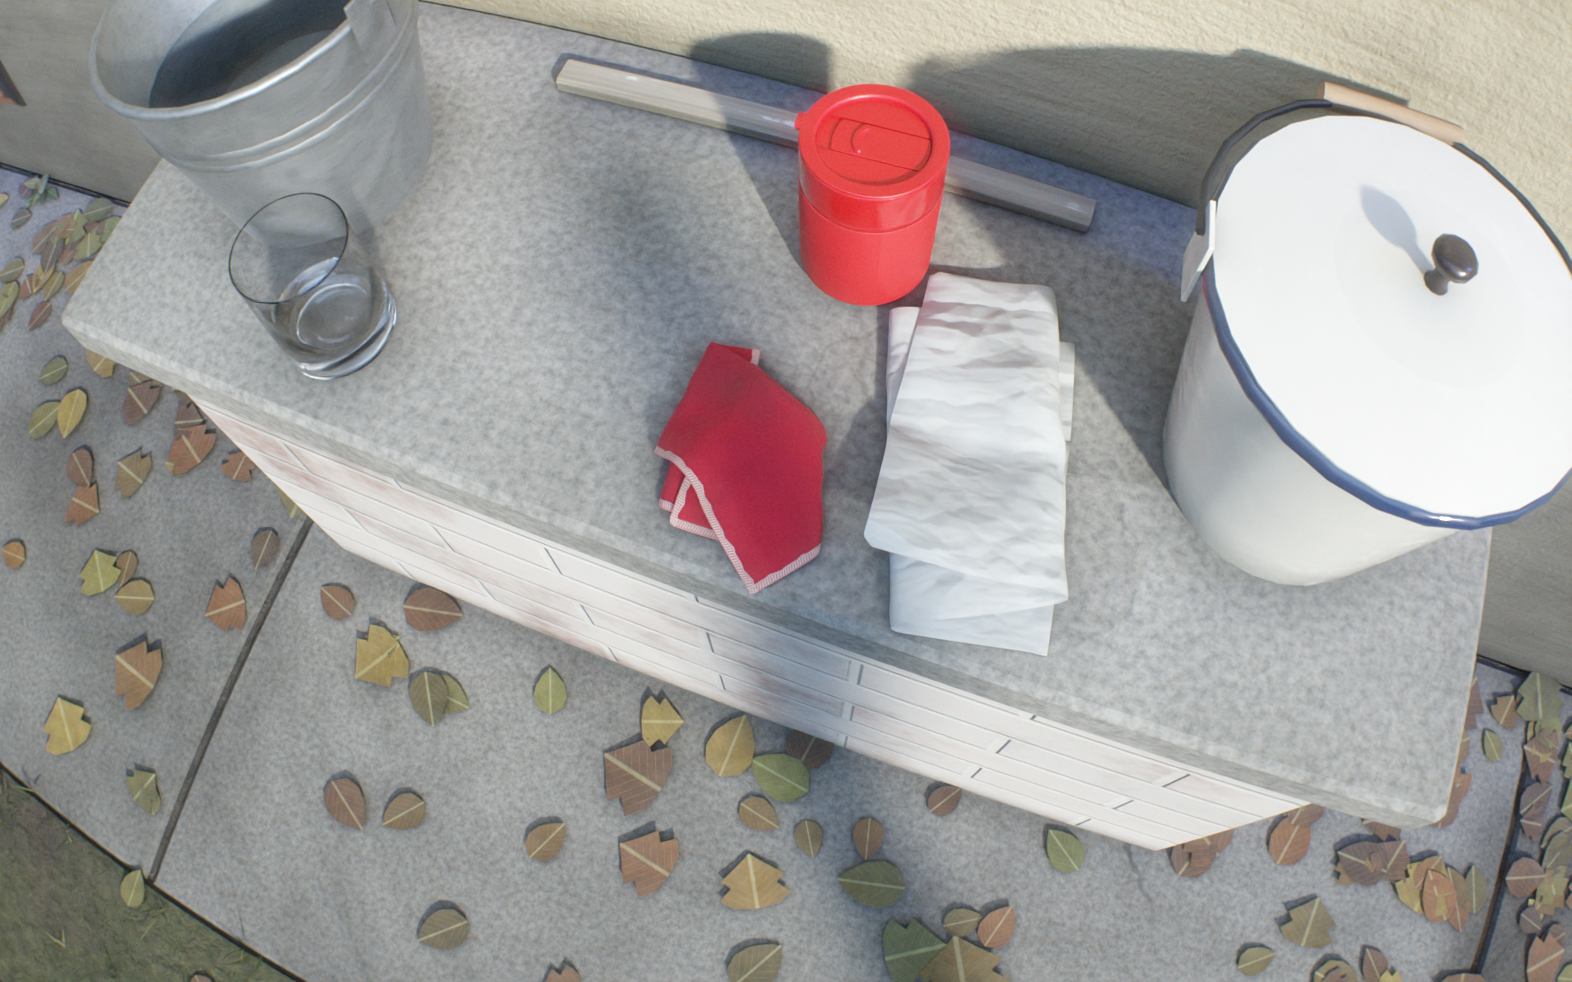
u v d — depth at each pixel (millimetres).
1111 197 738
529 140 760
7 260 1416
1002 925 1061
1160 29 615
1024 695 613
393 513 946
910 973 1042
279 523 1242
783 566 631
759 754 1140
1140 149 713
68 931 1026
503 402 677
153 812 1095
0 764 1113
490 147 758
